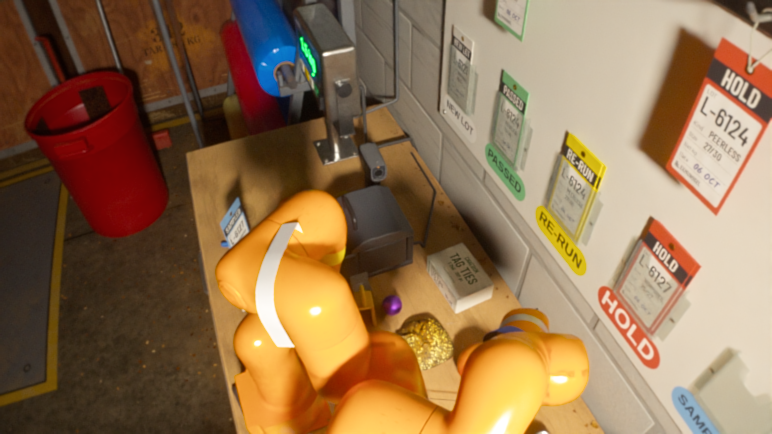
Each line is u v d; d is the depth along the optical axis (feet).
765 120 1.270
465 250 3.577
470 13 2.937
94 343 6.529
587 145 2.303
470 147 3.525
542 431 2.854
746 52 1.261
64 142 6.207
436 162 4.401
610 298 2.473
